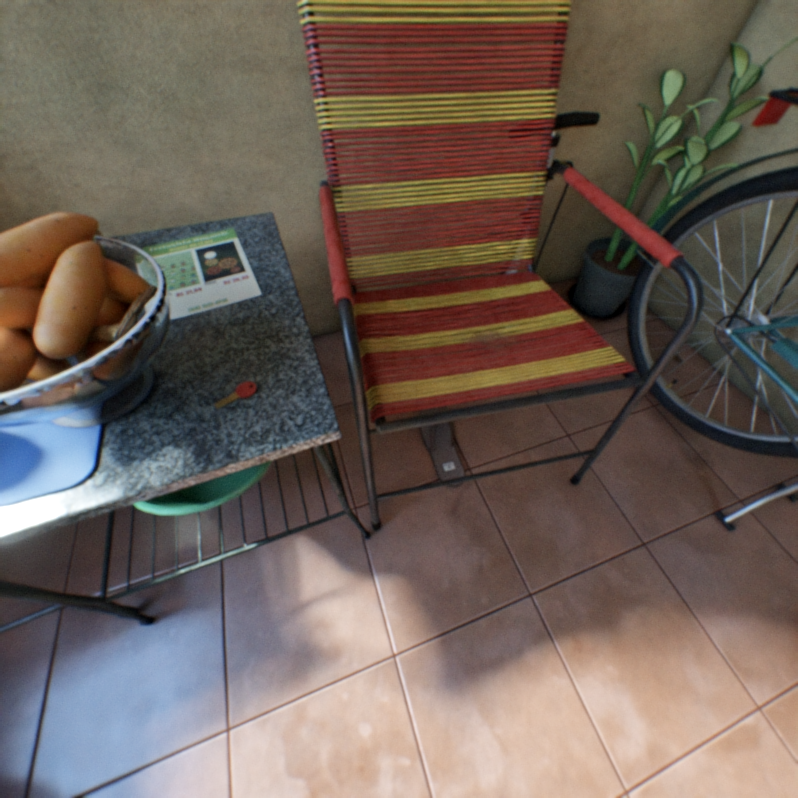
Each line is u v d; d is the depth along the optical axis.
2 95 0.581
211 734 0.638
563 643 0.732
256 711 0.657
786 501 0.926
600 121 0.972
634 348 1.107
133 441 0.368
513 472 0.954
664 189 1.200
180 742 0.630
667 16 0.825
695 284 0.497
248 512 0.873
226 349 0.448
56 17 0.540
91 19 0.552
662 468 0.973
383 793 0.600
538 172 0.760
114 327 0.323
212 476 0.361
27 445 0.359
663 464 0.980
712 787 0.615
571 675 0.701
